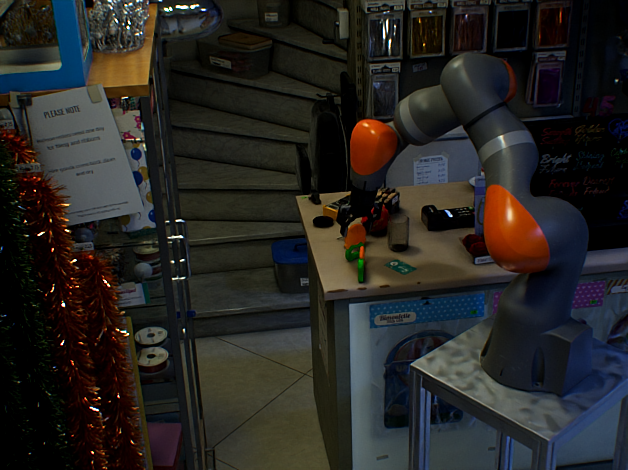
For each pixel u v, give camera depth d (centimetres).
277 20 440.8
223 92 448.6
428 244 272.3
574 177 264.9
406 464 285.5
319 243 275.4
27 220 178.7
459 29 353.6
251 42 426.8
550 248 195.2
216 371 370.6
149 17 240.2
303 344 386.9
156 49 241.7
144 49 208.3
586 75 392.3
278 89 421.2
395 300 257.9
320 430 333.4
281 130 423.3
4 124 177.2
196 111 454.1
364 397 271.5
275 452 323.0
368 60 354.7
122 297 202.5
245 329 395.8
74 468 204.2
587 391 208.0
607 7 380.1
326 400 298.0
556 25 359.0
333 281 253.3
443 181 382.9
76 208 190.1
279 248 402.0
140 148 187.8
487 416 205.5
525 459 291.9
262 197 419.6
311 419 339.6
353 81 376.2
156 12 247.4
